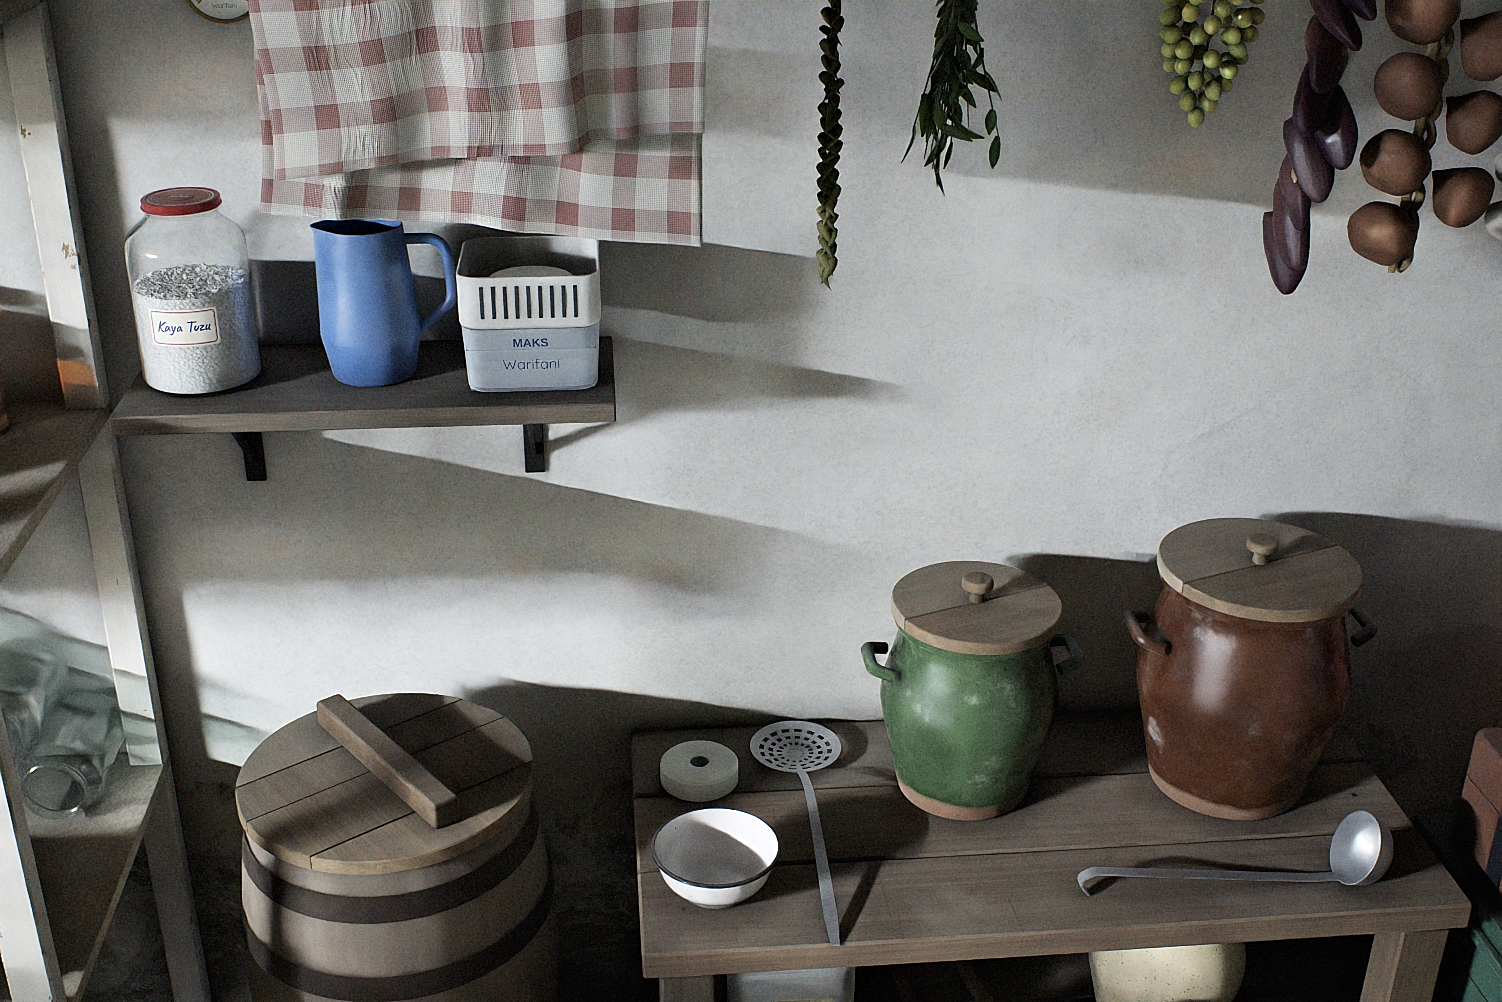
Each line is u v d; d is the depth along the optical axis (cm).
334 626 213.5
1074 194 198.4
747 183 194.0
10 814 159.4
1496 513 223.2
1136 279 203.8
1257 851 201.0
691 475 209.3
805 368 204.6
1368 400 214.0
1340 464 217.7
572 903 236.0
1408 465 218.7
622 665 220.1
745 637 220.1
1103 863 198.7
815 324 202.3
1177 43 167.4
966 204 197.7
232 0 178.3
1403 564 225.3
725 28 186.2
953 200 197.3
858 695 225.7
